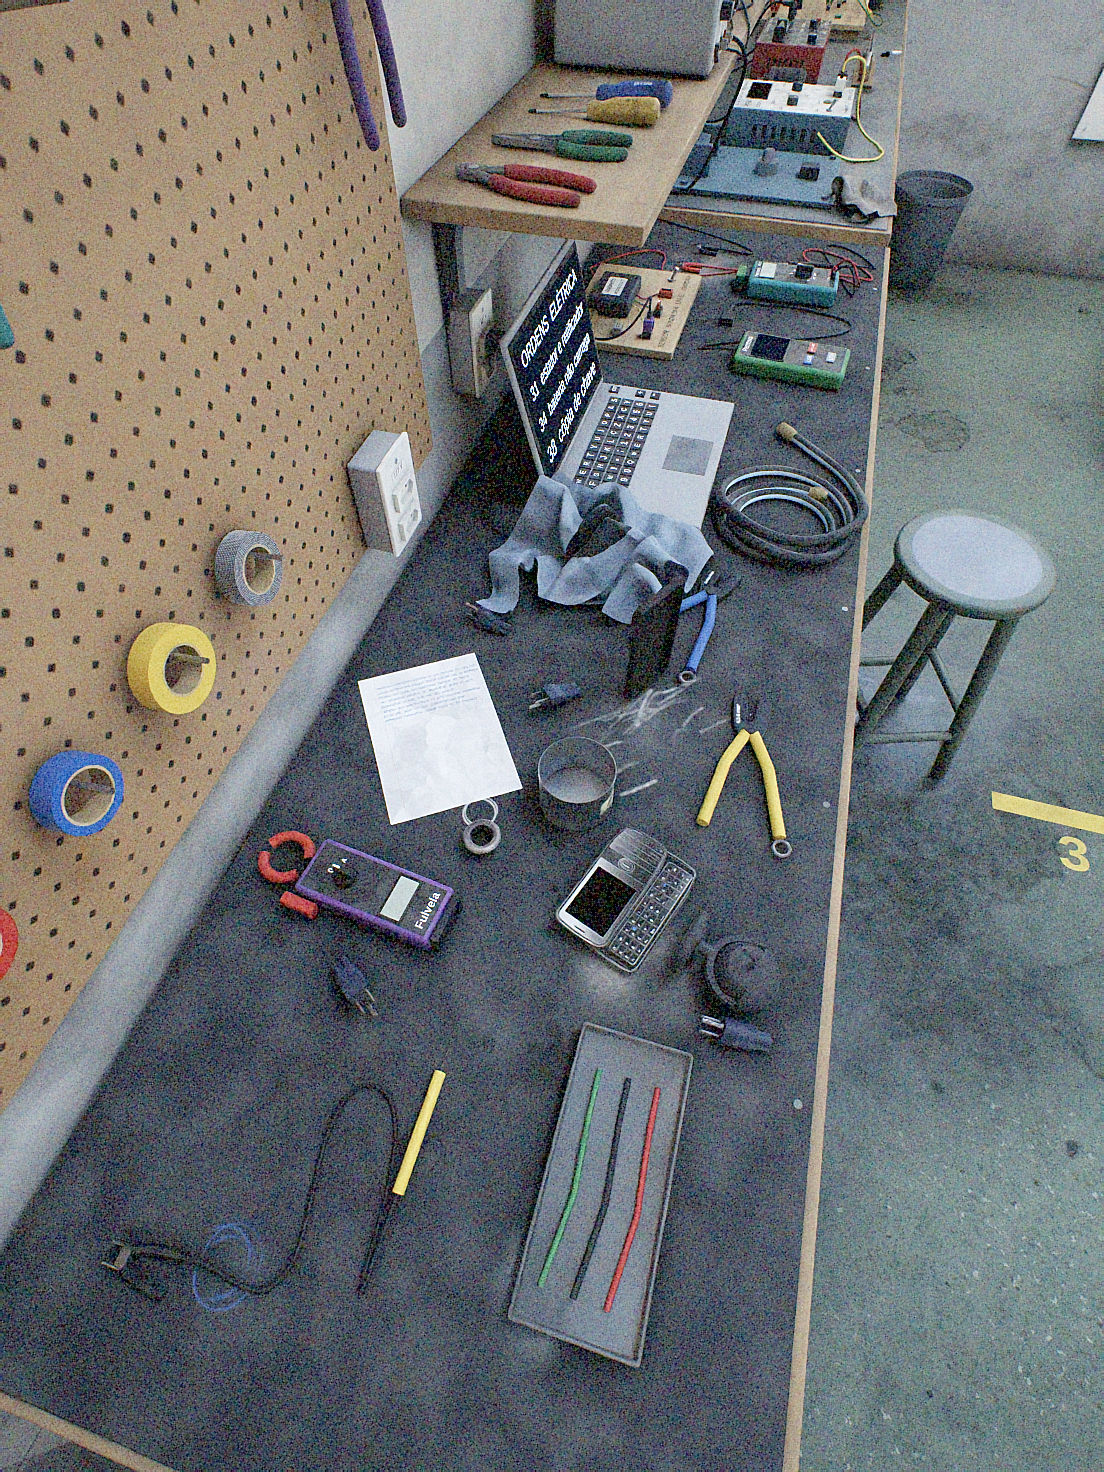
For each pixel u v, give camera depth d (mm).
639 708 890
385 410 841
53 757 490
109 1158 622
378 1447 519
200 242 522
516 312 1243
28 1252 585
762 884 760
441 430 1056
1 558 433
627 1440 521
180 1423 527
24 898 507
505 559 983
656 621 828
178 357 527
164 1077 657
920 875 1713
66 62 402
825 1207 1343
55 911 537
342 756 852
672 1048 653
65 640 490
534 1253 580
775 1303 564
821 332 1396
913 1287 1276
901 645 2119
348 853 751
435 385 1002
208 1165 618
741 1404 531
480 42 897
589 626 967
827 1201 1348
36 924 523
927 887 1696
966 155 3181
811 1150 626
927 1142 1402
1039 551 1459
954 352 3031
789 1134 630
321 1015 687
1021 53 2899
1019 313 3213
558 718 882
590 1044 669
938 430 2719
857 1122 1422
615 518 1007
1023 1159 1385
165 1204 603
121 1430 525
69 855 538
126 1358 548
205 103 498
